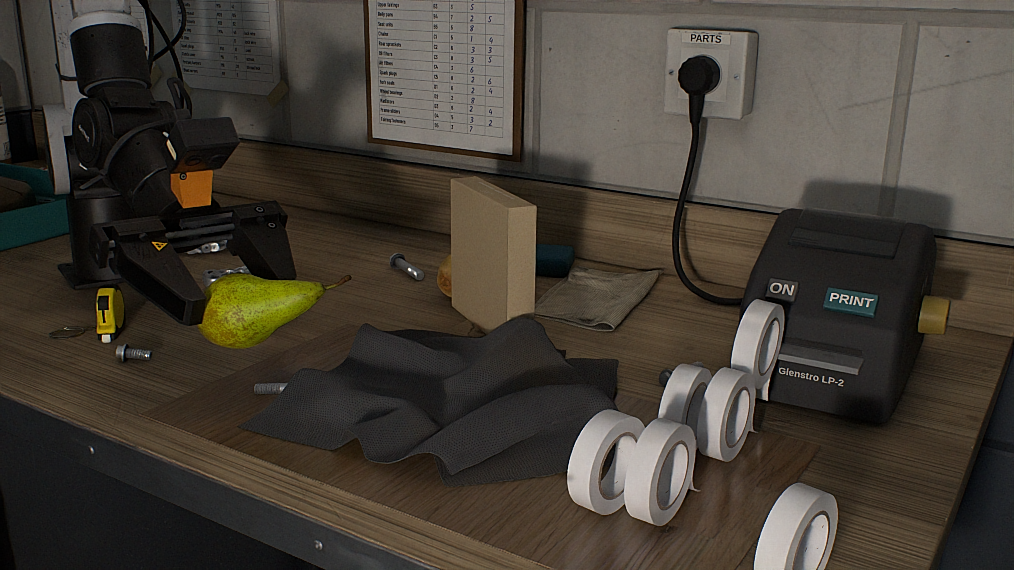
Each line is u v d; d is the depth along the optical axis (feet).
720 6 3.180
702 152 3.338
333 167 4.180
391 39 3.824
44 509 3.541
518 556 1.779
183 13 2.999
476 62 3.639
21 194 3.998
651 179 3.469
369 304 3.111
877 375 2.270
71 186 3.168
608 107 3.484
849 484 2.049
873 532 1.874
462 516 1.903
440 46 3.707
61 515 3.608
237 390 2.456
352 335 2.833
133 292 3.197
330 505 1.945
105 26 2.581
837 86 3.039
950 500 1.992
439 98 3.773
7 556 3.446
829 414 2.374
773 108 3.165
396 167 3.991
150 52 2.891
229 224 2.466
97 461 2.262
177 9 4.534
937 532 1.877
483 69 3.630
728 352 2.754
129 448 2.174
